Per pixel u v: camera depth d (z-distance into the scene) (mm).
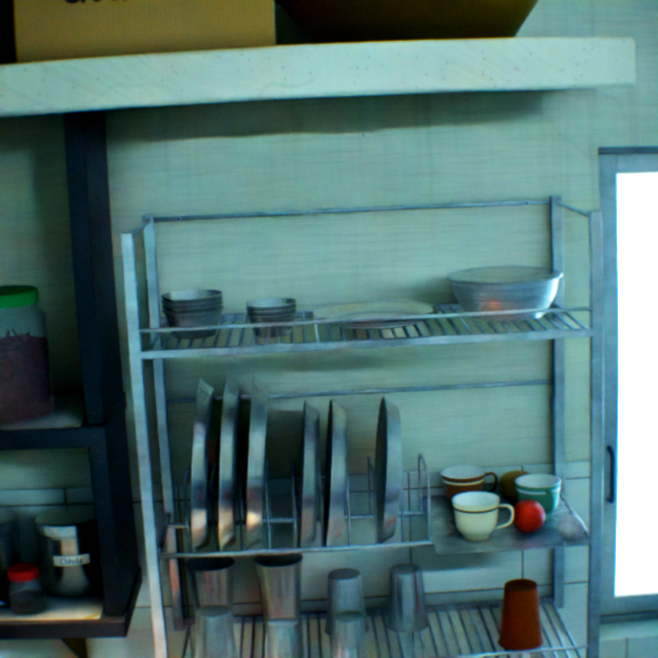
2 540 2105
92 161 1949
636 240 2249
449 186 2144
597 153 2141
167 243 2148
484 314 1874
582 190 2152
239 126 2116
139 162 2122
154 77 1657
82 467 2216
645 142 2139
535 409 2220
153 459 2217
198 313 1923
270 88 1665
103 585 2008
